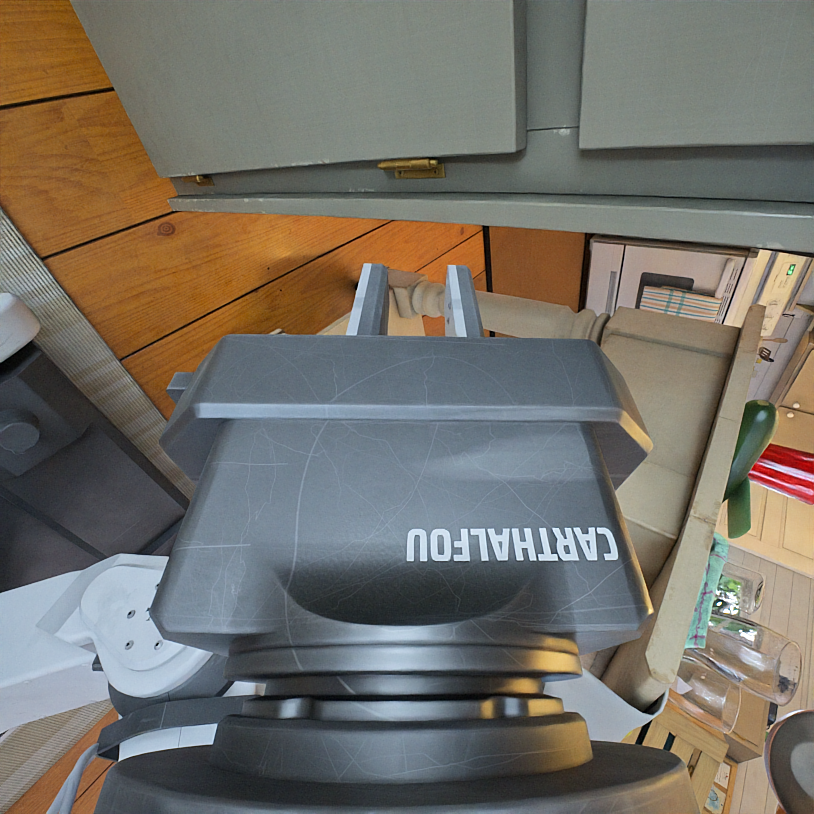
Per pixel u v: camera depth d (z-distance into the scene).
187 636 0.058
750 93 0.168
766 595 3.583
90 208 0.596
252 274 0.843
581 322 0.692
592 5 0.182
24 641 0.369
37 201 0.546
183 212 0.701
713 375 0.534
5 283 0.542
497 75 0.227
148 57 0.418
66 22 0.508
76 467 0.527
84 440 0.526
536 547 0.064
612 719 0.356
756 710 2.666
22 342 0.458
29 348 0.493
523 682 0.059
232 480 0.070
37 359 0.465
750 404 0.488
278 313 0.923
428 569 0.061
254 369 0.085
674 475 0.415
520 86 0.230
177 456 0.091
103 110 0.570
